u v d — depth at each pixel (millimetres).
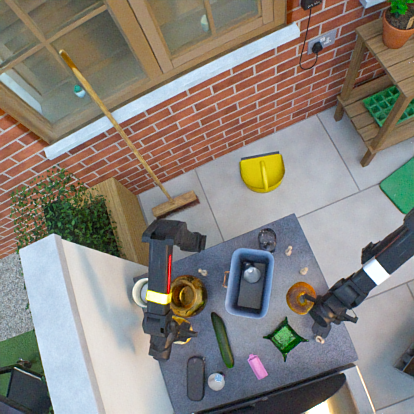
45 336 784
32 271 836
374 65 1750
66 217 1497
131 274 1290
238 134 2030
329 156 2007
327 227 1925
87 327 834
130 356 994
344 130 2010
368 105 1762
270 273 995
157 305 826
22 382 2121
